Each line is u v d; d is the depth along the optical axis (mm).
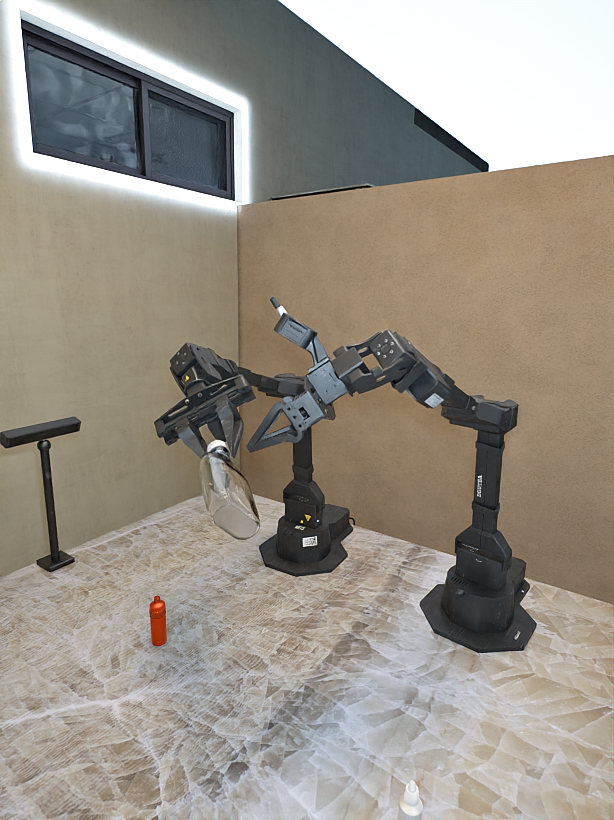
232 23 2640
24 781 629
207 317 2795
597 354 1900
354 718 733
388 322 2403
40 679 797
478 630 910
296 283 2691
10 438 1000
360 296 2471
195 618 956
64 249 2096
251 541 1264
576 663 854
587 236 1856
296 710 745
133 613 967
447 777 644
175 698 764
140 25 2226
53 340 2113
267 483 3074
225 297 2884
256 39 2793
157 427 713
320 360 615
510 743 696
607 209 1806
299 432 588
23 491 2102
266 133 2963
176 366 786
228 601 1011
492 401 843
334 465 2741
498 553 907
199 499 1523
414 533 2509
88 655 852
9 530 2078
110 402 2376
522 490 2153
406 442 2452
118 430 2434
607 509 1967
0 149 1852
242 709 745
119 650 865
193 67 2483
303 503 1163
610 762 670
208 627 930
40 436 1060
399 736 704
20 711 735
